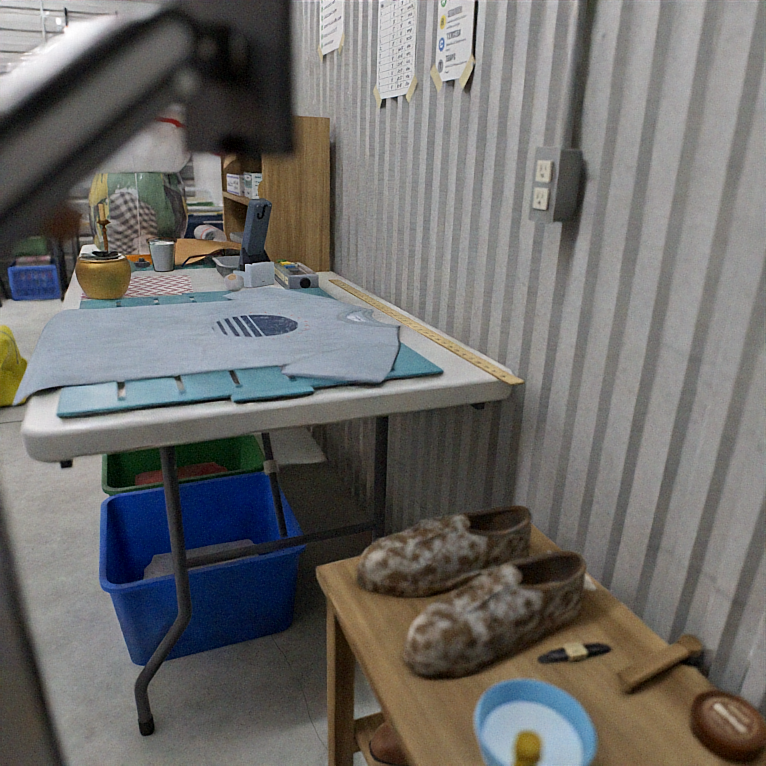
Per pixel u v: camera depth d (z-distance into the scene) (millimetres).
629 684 690
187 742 1162
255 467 1707
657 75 739
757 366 668
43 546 1729
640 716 669
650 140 765
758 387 670
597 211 859
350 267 1826
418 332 1256
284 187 1758
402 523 1694
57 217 276
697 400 748
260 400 884
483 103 1094
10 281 4481
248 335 1145
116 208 2001
